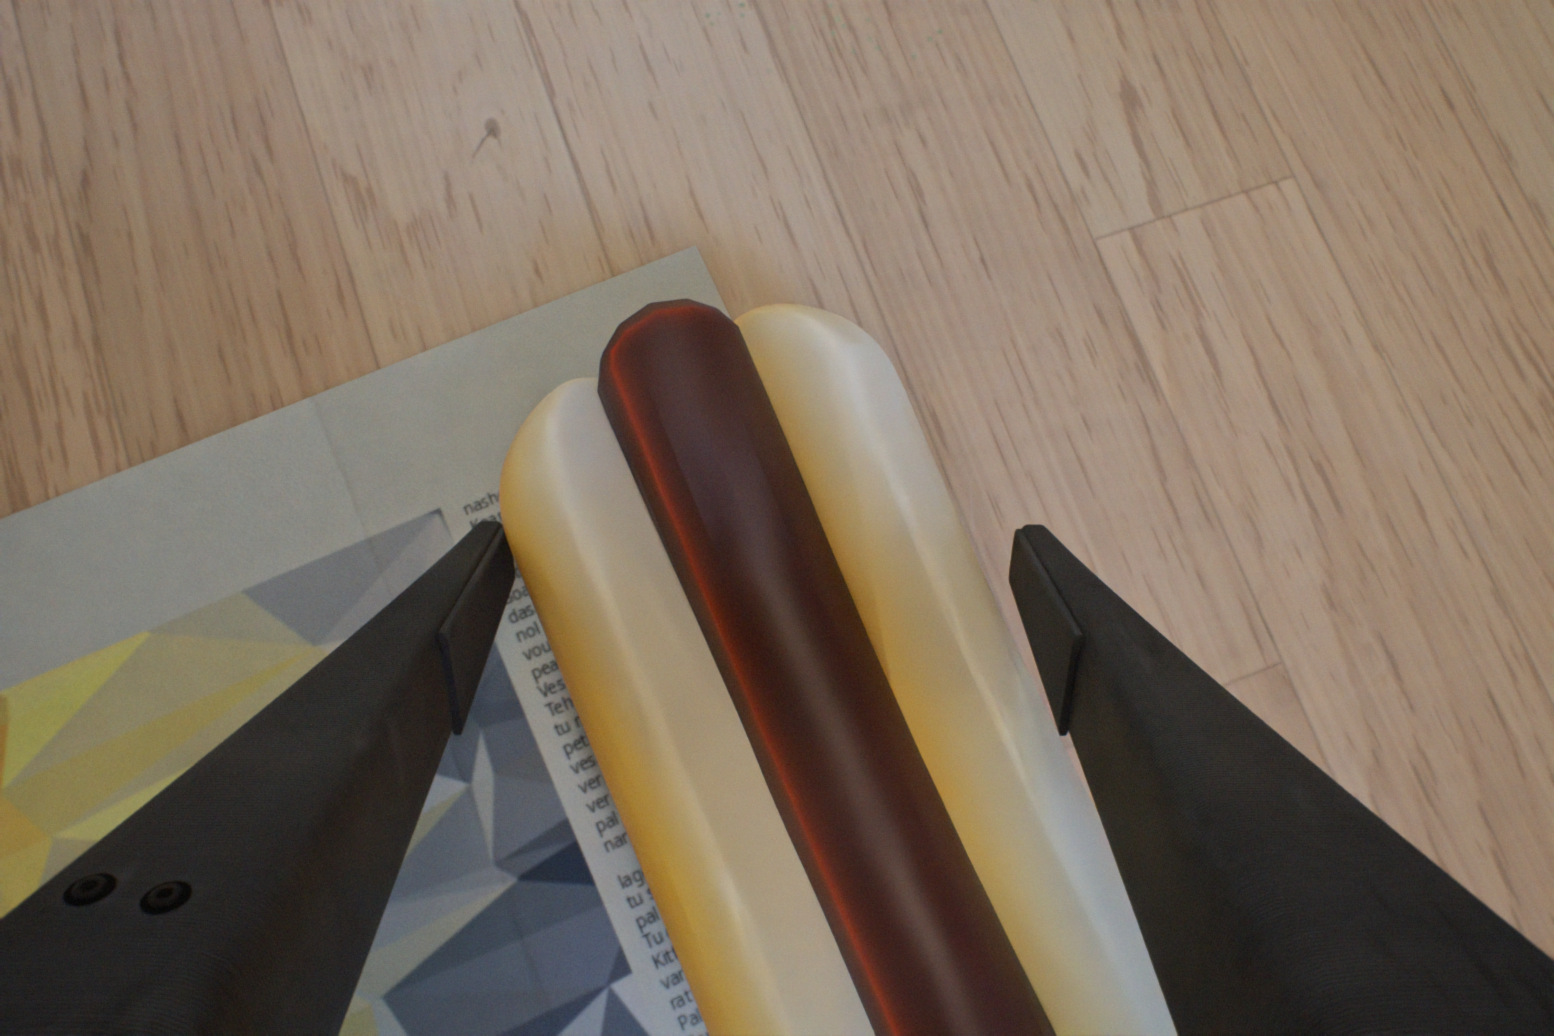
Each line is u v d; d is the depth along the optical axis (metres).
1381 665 0.192
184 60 0.199
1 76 0.195
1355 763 0.188
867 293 0.199
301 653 0.177
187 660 0.175
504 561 0.154
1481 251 0.212
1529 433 0.204
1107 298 0.203
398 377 0.188
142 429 0.184
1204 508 0.196
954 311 0.200
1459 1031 0.073
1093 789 0.124
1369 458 0.200
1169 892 0.100
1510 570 0.198
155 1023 0.072
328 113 0.199
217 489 0.182
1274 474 0.198
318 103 0.199
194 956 0.078
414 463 0.185
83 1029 0.071
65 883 0.084
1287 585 0.194
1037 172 0.208
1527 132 0.218
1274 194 0.211
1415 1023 0.073
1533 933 0.184
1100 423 0.198
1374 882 0.087
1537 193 0.215
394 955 0.168
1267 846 0.091
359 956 0.101
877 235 0.202
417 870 0.171
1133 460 0.197
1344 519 0.197
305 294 0.191
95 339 0.186
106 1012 0.072
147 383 0.185
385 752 0.109
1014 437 0.196
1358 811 0.096
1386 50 0.220
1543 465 0.203
